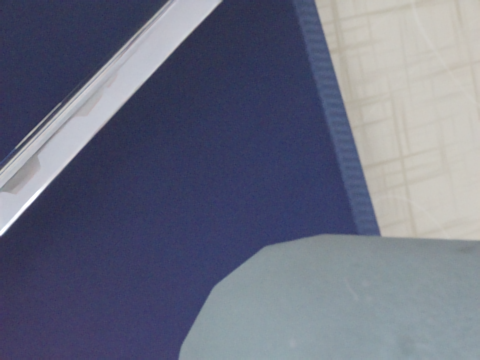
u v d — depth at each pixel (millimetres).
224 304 52
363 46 165
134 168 150
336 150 161
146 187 151
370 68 165
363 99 165
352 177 162
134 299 151
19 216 138
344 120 161
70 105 138
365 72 165
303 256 52
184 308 154
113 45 149
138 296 151
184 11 142
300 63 158
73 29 147
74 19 147
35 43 145
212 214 155
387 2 166
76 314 148
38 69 145
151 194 151
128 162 150
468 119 171
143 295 151
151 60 141
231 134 155
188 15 142
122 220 150
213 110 154
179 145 152
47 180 138
